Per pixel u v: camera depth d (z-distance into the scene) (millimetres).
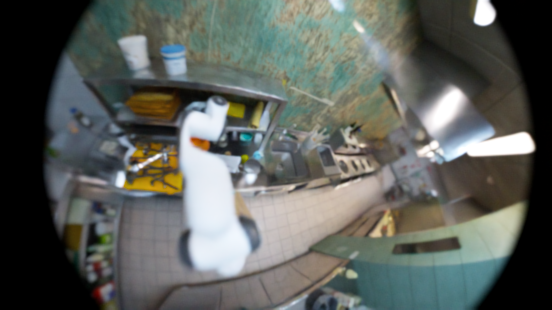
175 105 543
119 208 397
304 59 670
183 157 196
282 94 642
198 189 166
